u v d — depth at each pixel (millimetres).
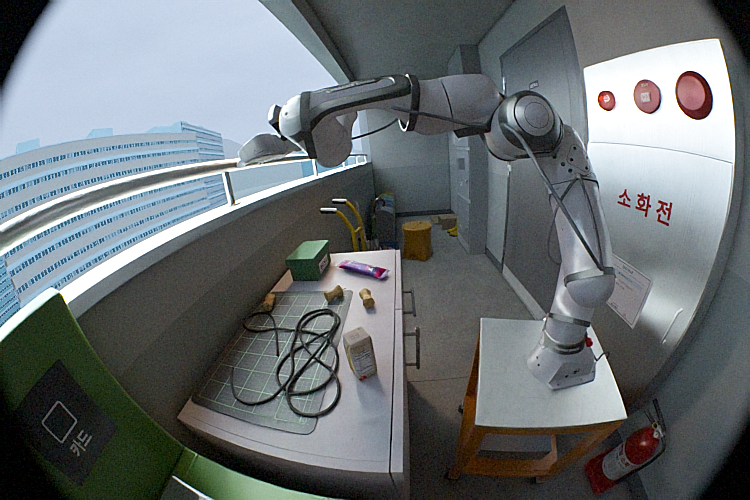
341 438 283
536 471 471
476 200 2473
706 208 194
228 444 262
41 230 95
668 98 237
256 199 708
